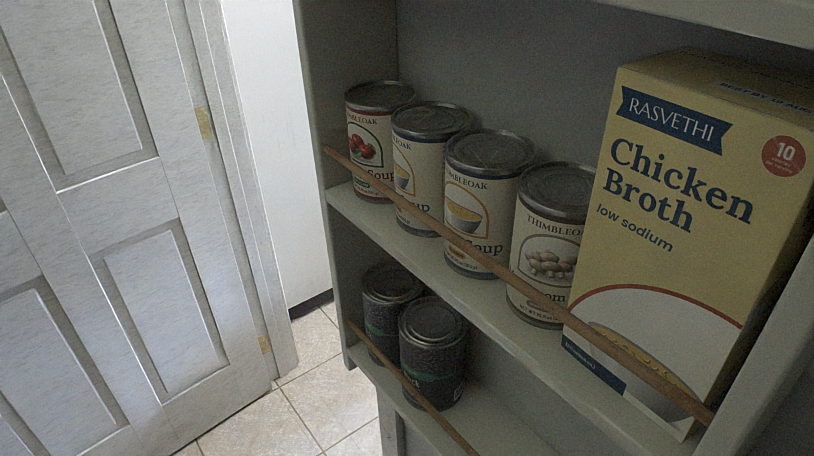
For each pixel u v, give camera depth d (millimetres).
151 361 1492
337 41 461
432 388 561
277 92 1658
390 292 593
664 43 295
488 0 390
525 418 571
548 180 346
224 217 1503
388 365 585
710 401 278
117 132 1164
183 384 1614
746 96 209
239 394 1795
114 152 1177
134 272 1336
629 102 243
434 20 448
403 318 559
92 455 1473
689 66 239
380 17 477
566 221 312
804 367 280
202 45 1236
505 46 394
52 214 1135
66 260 1198
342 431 1765
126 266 1314
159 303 1427
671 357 276
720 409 239
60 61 1027
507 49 394
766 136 197
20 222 1095
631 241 271
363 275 613
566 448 528
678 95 221
